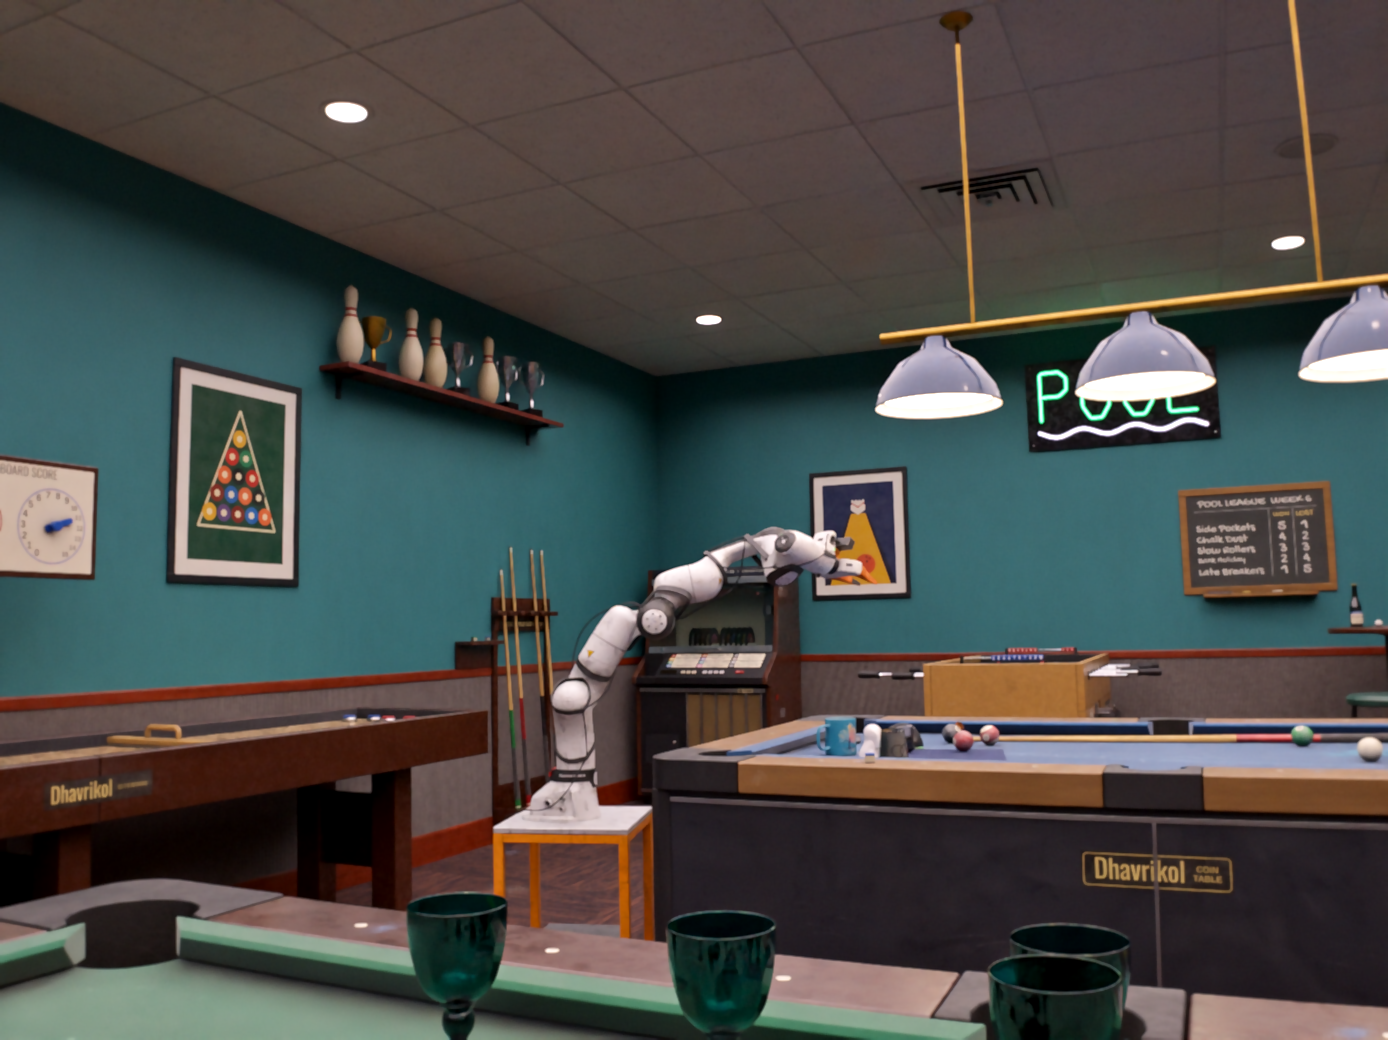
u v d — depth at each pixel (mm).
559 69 3578
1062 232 5181
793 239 5238
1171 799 2282
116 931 1327
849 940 2557
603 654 3224
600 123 3978
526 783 6066
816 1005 953
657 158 4292
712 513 7787
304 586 4815
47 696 3683
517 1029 1023
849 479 7388
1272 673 6253
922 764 2559
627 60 3530
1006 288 6059
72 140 3883
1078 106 3885
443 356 5580
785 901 2629
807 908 2605
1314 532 6216
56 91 3590
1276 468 6331
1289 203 4812
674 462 7941
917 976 1022
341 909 1305
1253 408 6408
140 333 4116
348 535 5084
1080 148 4240
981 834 2455
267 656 4598
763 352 7422
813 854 2610
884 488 7285
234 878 4360
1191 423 6530
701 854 2727
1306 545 6228
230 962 1196
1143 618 6568
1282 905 2195
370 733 4000
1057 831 2389
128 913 1337
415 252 5305
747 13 3263
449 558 5755
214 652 4349
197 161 4193
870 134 4105
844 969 1049
